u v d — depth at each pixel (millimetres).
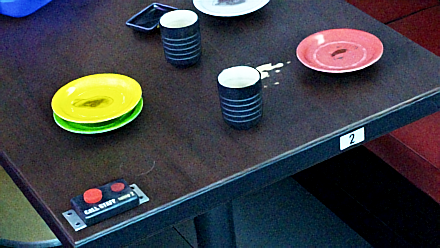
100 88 1910
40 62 2087
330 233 2748
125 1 2264
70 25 2200
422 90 1876
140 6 2238
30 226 2778
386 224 2595
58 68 2062
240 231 2789
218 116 1872
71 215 1680
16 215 2764
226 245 2160
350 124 1813
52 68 2064
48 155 1825
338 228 2761
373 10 2718
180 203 1695
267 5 2188
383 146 2339
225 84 1838
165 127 1860
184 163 1767
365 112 1837
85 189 1735
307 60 1943
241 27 2123
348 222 2759
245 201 2890
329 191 2790
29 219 2766
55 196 1728
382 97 1870
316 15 2133
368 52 1960
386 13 2701
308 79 1942
